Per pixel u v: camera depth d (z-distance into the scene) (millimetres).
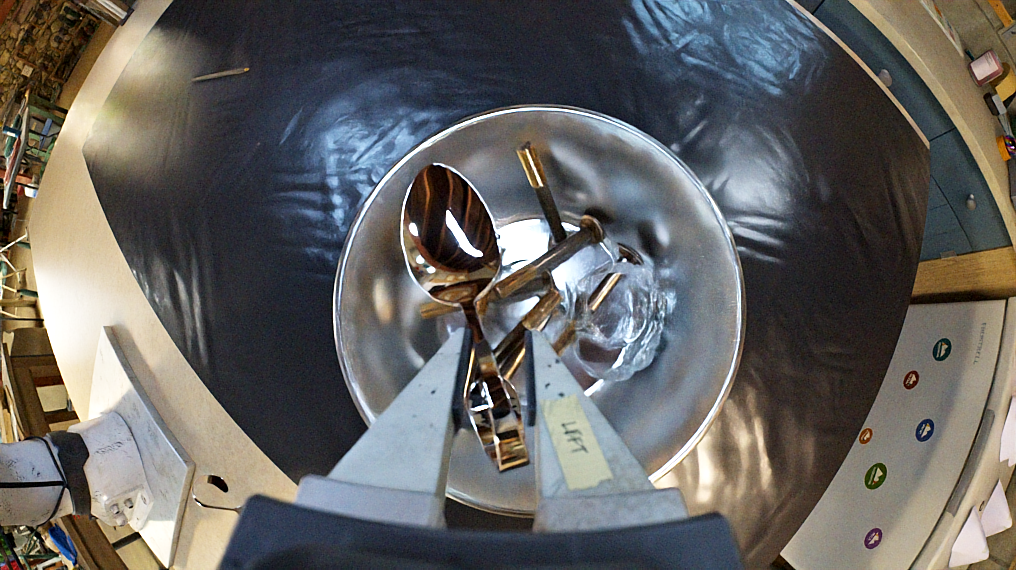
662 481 283
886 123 267
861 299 268
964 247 398
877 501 510
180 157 349
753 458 275
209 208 337
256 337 322
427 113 316
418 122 316
